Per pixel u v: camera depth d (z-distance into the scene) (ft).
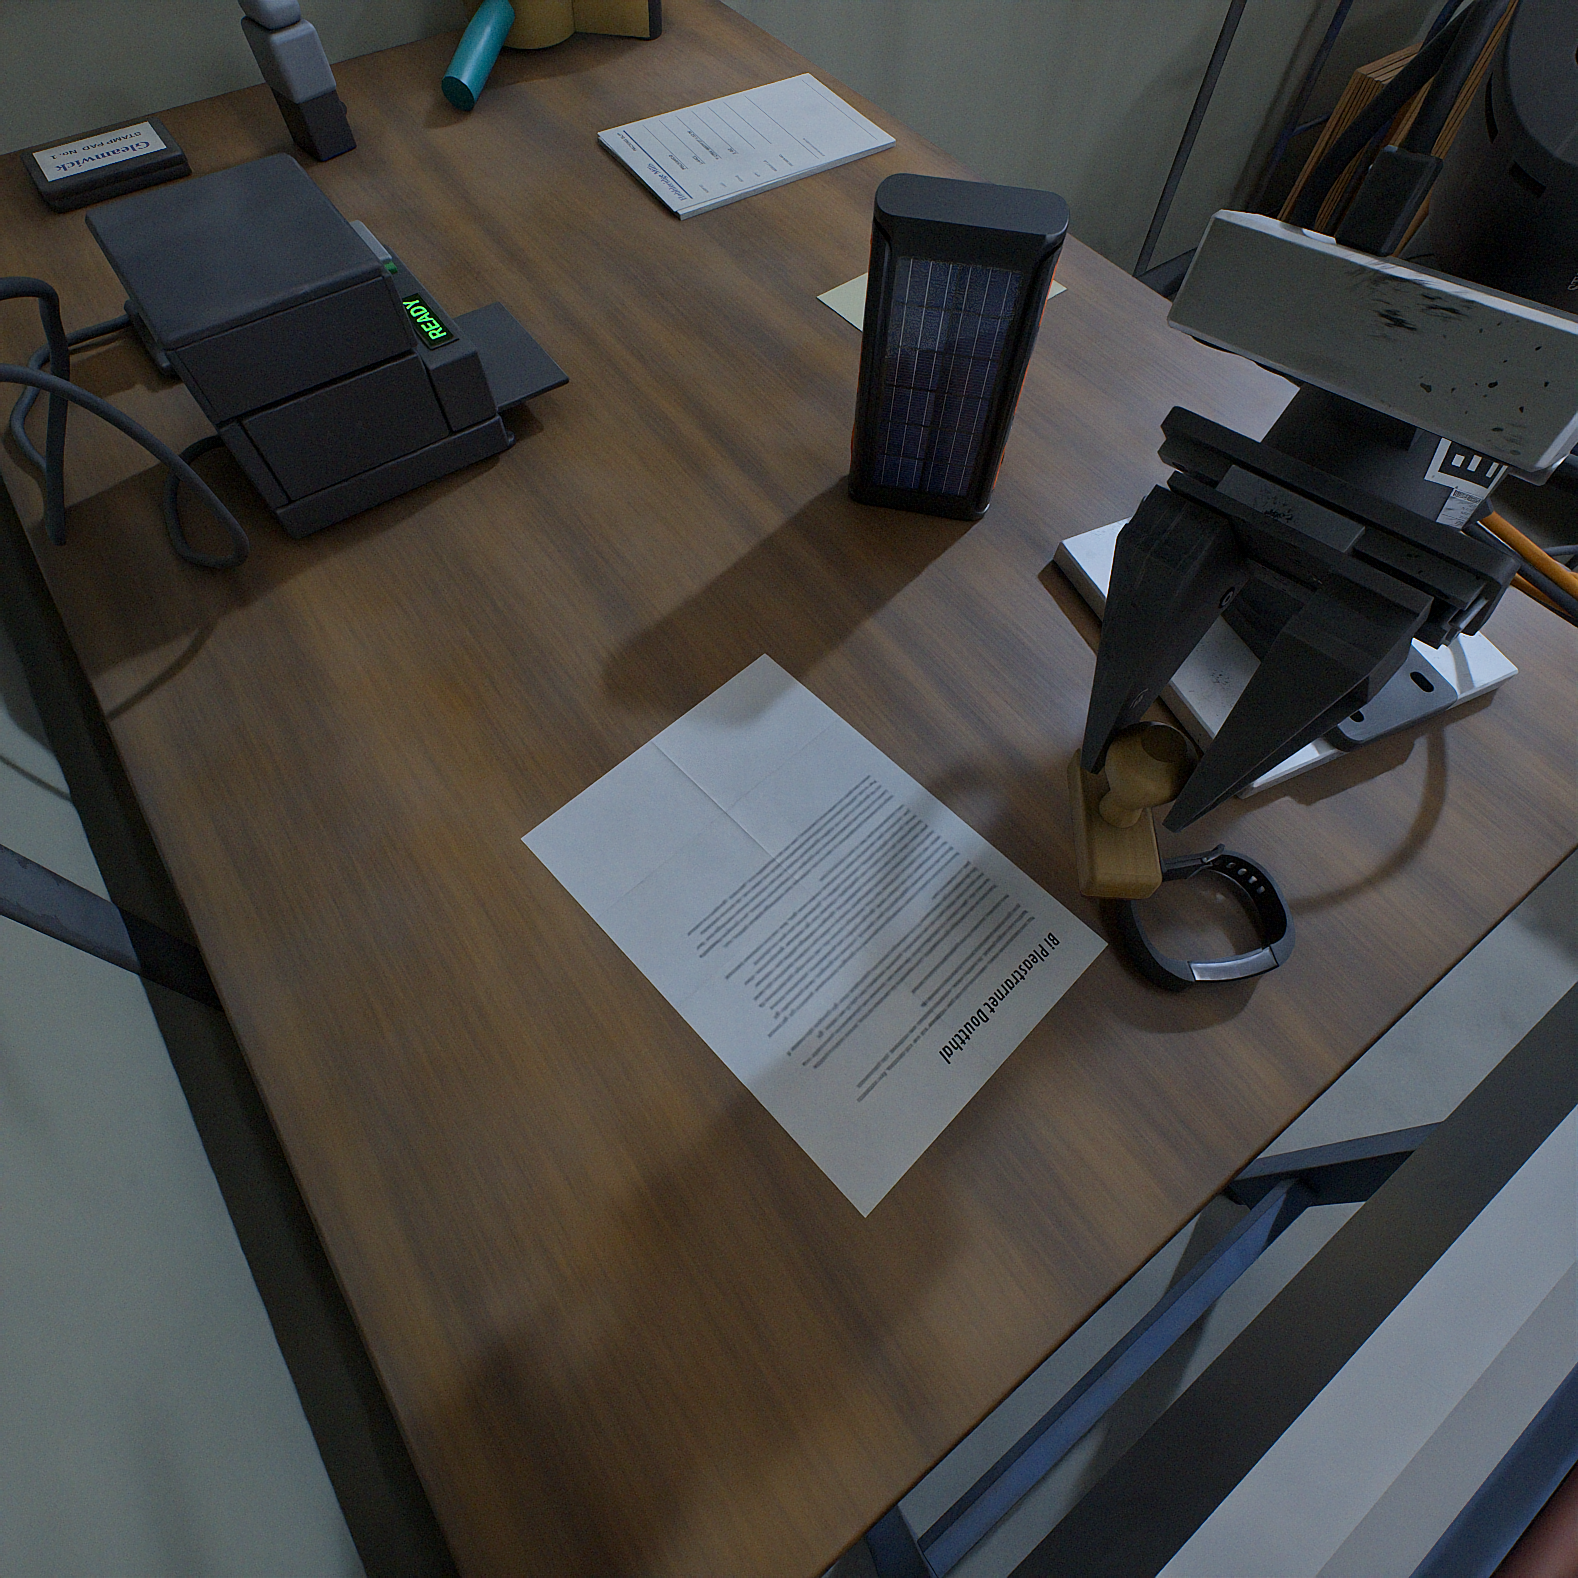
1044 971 1.311
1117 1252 1.133
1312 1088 1.236
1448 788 1.475
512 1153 1.179
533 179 2.336
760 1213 1.149
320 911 1.340
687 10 2.832
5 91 2.414
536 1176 1.166
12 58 2.378
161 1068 1.301
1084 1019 1.278
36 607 1.952
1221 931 1.347
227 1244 1.193
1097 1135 1.202
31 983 1.128
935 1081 1.232
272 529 1.717
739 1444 1.031
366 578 1.660
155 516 1.728
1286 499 0.790
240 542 1.487
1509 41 0.540
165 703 1.517
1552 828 1.442
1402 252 0.809
